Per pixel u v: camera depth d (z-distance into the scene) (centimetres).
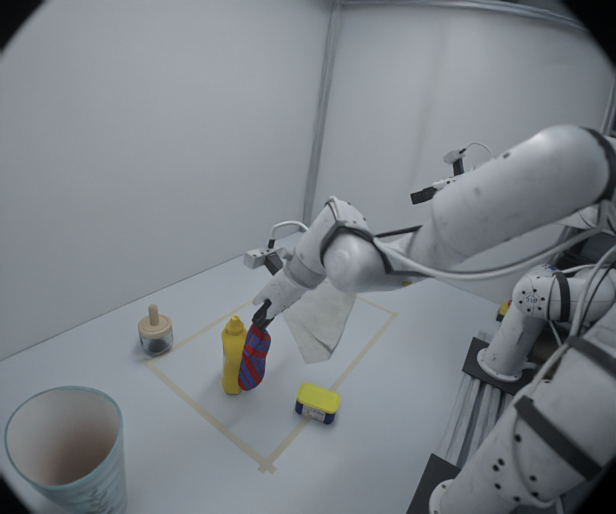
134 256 92.3
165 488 52.3
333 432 67.4
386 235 45.5
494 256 120.0
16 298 68.2
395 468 61.3
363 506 54.1
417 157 124.9
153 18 70.1
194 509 50.1
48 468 40.9
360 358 88.5
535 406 28.3
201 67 86.6
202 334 88.9
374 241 42.4
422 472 60.9
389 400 76.8
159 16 71.1
